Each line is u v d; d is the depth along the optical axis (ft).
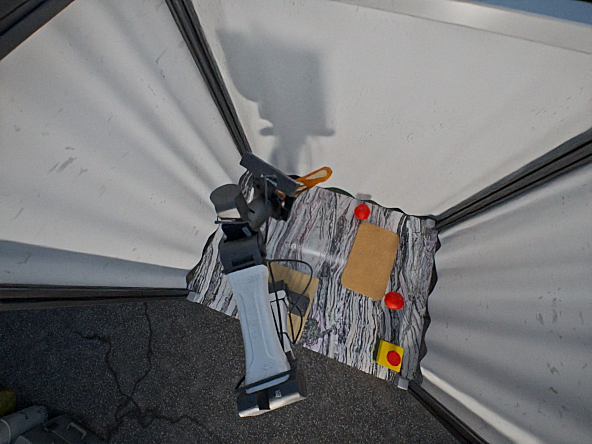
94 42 0.998
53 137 0.956
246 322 1.028
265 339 1.003
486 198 1.787
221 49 1.508
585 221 1.123
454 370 1.707
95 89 1.043
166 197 1.701
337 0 0.590
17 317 4.777
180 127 1.632
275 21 1.204
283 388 0.922
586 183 1.194
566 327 1.054
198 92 1.680
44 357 4.498
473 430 1.307
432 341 2.053
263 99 1.826
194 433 4.043
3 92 0.774
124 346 4.563
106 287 1.390
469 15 0.526
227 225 1.175
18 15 0.691
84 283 1.289
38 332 4.667
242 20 1.278
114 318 4.757
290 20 1.183
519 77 1.032
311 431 4.039
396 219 2.643
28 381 4.347
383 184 2.318
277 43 1.316
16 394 4.269
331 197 2.755
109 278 1.462
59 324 4.721
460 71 1.102
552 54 0.915
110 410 4.174
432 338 2.066
